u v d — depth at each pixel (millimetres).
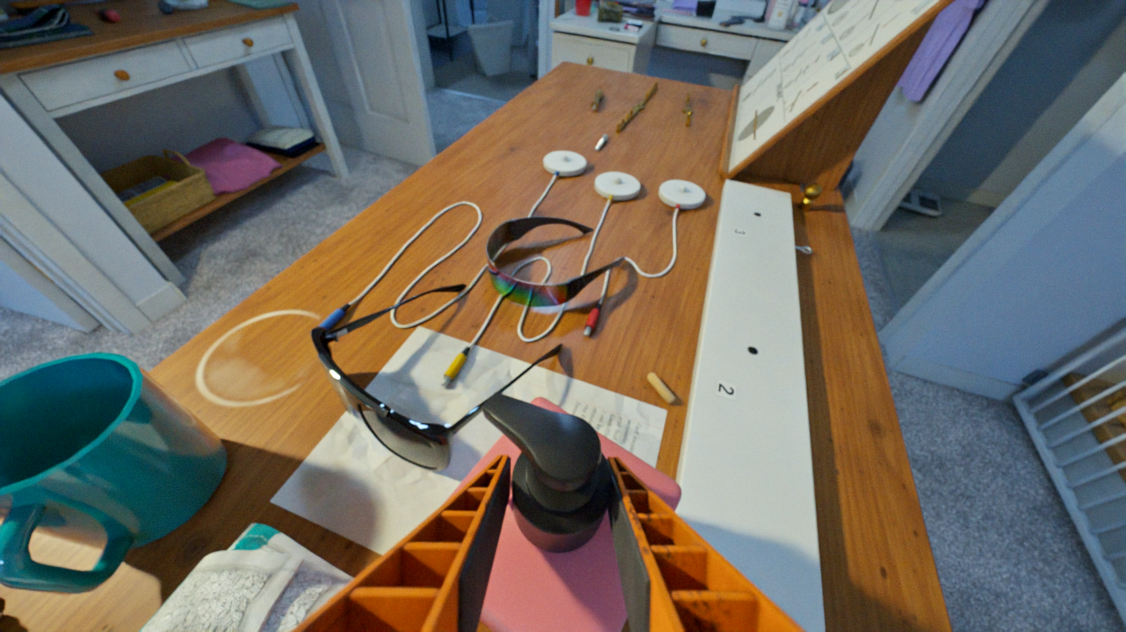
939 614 249
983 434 1329
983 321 1271
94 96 1201
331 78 2131
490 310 401
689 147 696
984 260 1212
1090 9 1812
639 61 1830
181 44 1360
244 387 325
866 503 293
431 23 3890
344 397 277
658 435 319
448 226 493
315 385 330
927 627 244
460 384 339
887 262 1960
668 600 71
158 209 1484
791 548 253
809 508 270
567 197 557
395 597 71
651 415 331
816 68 595
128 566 239
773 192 568
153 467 222
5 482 213
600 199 559
